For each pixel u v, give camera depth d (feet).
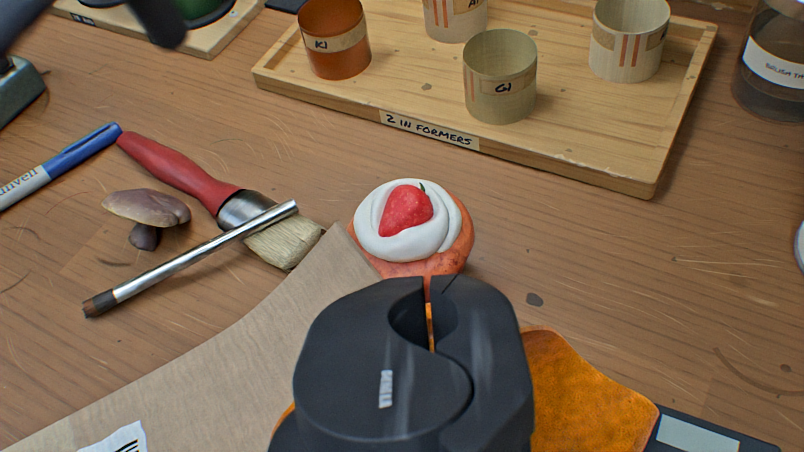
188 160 1.699
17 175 1.803
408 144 1.698
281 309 1.374
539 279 1.418
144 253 1.589
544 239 1.477
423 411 0.547
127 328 1.469
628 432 1.105
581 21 1.871
